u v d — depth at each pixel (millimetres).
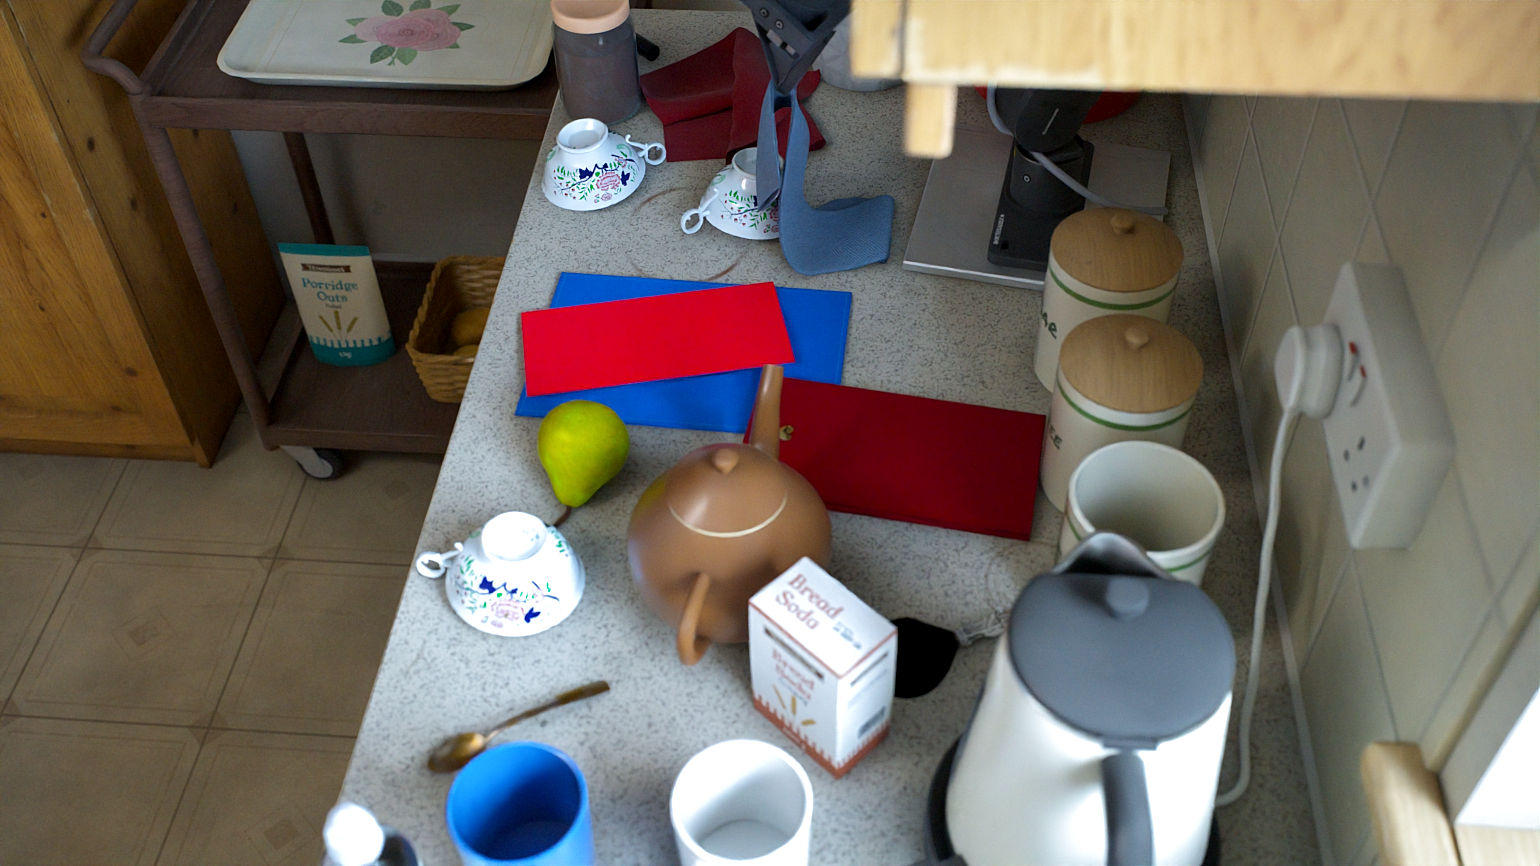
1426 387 790
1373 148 914
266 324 2599
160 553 2289
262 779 2017
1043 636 782
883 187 1405
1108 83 568
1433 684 778
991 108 1284
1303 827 947
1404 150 860
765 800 930
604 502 1144
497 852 938
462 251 2594
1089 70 565
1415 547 813
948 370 1235
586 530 1125
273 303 2625
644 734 1003
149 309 2178
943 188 1385
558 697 1012
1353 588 912
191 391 2325
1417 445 763
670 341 1253
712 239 1357
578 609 1075
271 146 2462
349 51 1939
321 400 2332
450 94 1874
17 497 2373
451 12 2000
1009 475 1139
